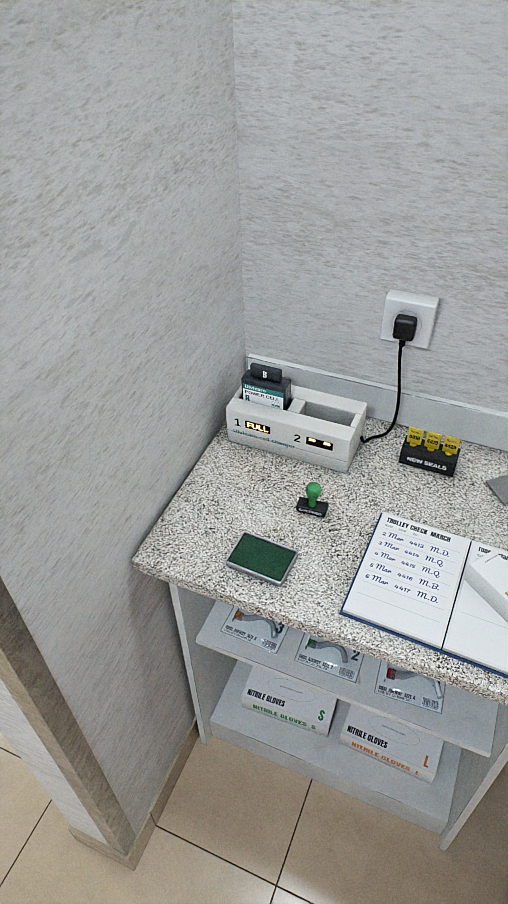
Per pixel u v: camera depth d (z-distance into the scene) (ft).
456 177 3.022
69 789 3.929
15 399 2.240
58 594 2.853
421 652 2.948
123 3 2.225
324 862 4.936
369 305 3.664
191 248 3.172
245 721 5.414
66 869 4.949
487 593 3.053
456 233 3.195
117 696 3.781
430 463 3.737
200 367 3.655
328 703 5.281
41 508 2.558
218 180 3.253
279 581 3.206
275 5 2.851
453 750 5.198
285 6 2.838
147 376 3.094
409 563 3.264
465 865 4.897
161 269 2.951
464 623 3.009
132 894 4.820
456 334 3.563
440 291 3.433
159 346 3.128
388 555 3.303
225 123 3.162
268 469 3.828
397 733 5.090
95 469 2.868
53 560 2.741
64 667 3.081
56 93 2.039
